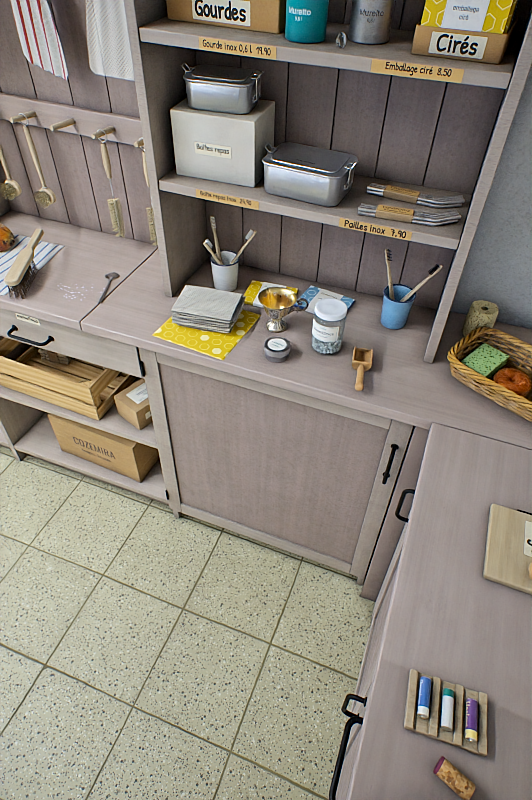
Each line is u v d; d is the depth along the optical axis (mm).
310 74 1150
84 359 1484
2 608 1719
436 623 831
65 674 1587
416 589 869
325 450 1377
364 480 1400
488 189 965
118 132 1387
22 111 1452
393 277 1393
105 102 1365
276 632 1683
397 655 797
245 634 1677
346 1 1050
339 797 1144
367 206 1104
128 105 1348
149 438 1695
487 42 866
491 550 905
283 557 1862
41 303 1390
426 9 882
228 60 1192
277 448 1445
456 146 1139
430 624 830
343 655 1640
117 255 1564
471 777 696
